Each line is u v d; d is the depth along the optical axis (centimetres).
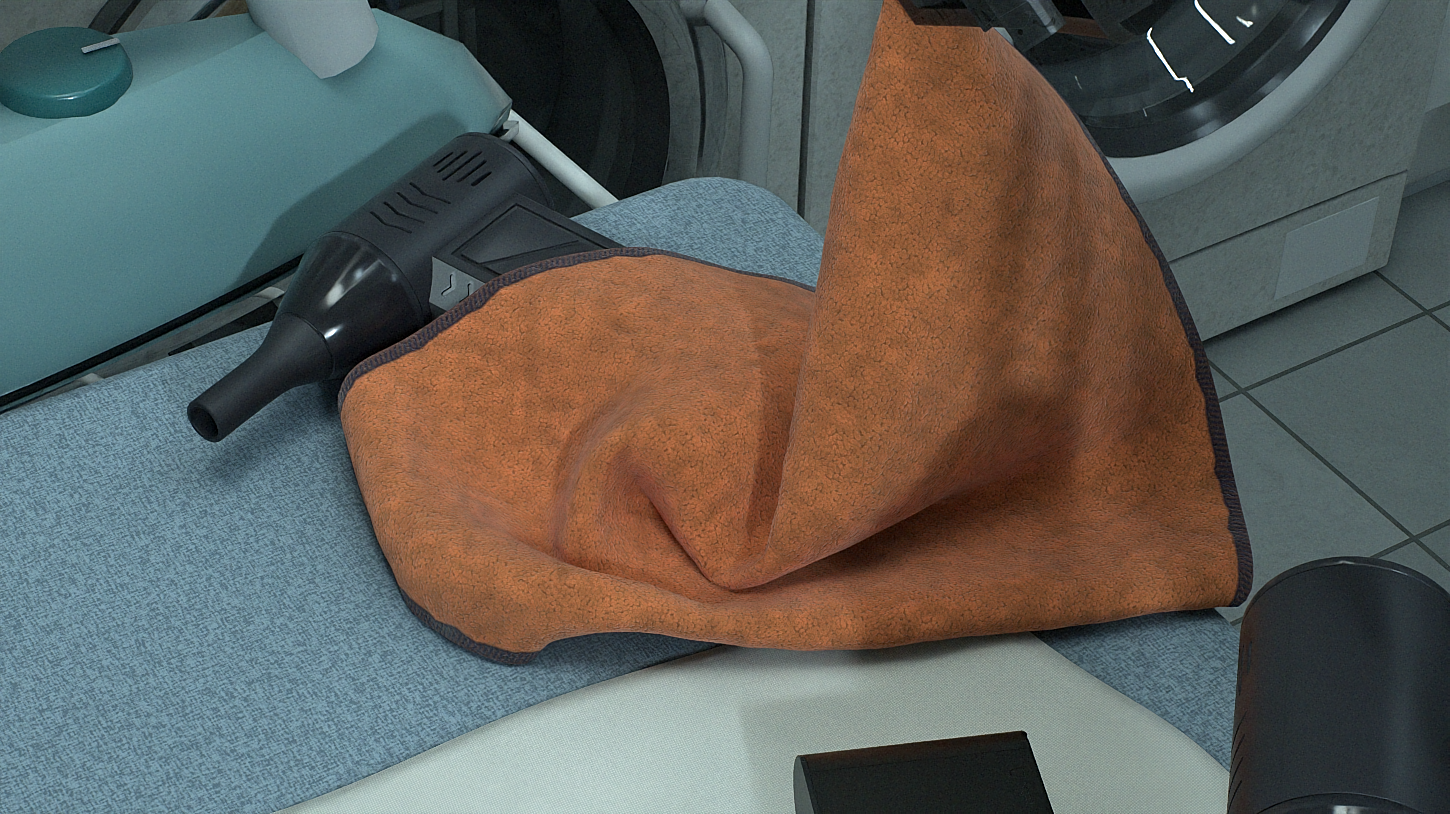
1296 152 211.9
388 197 80.5
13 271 79.9
